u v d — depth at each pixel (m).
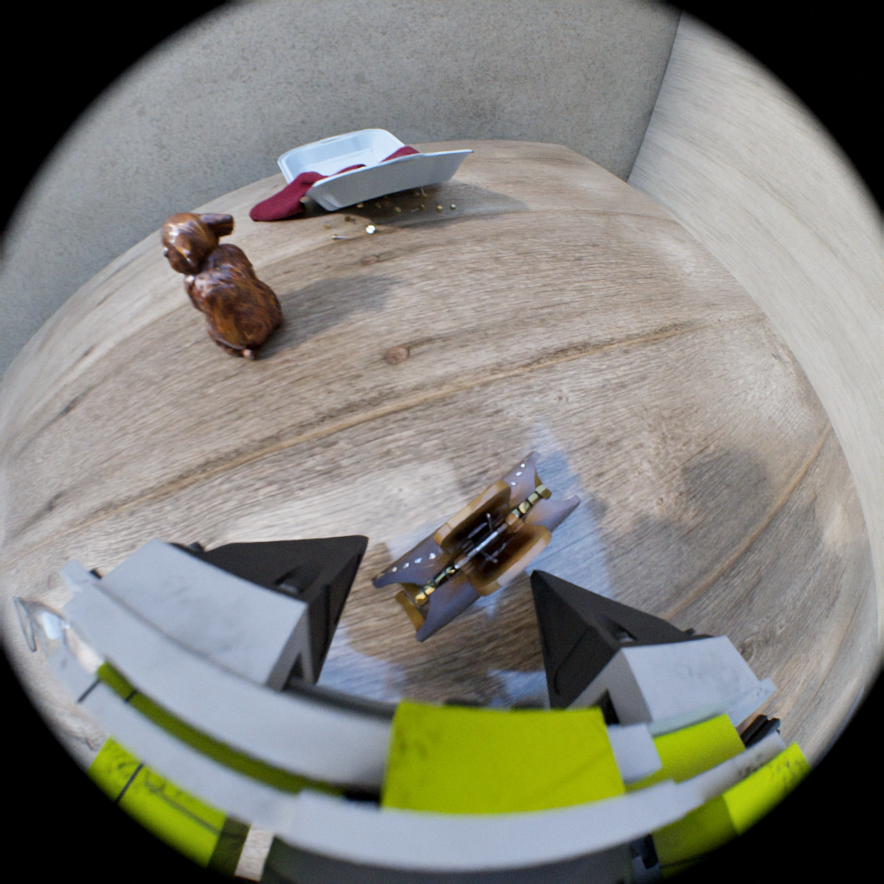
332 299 0.197
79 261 0.267
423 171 0.202
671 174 0.455
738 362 0.191
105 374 0.175
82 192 0.168
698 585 0.126
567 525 0.140
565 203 0.273
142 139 0.180
